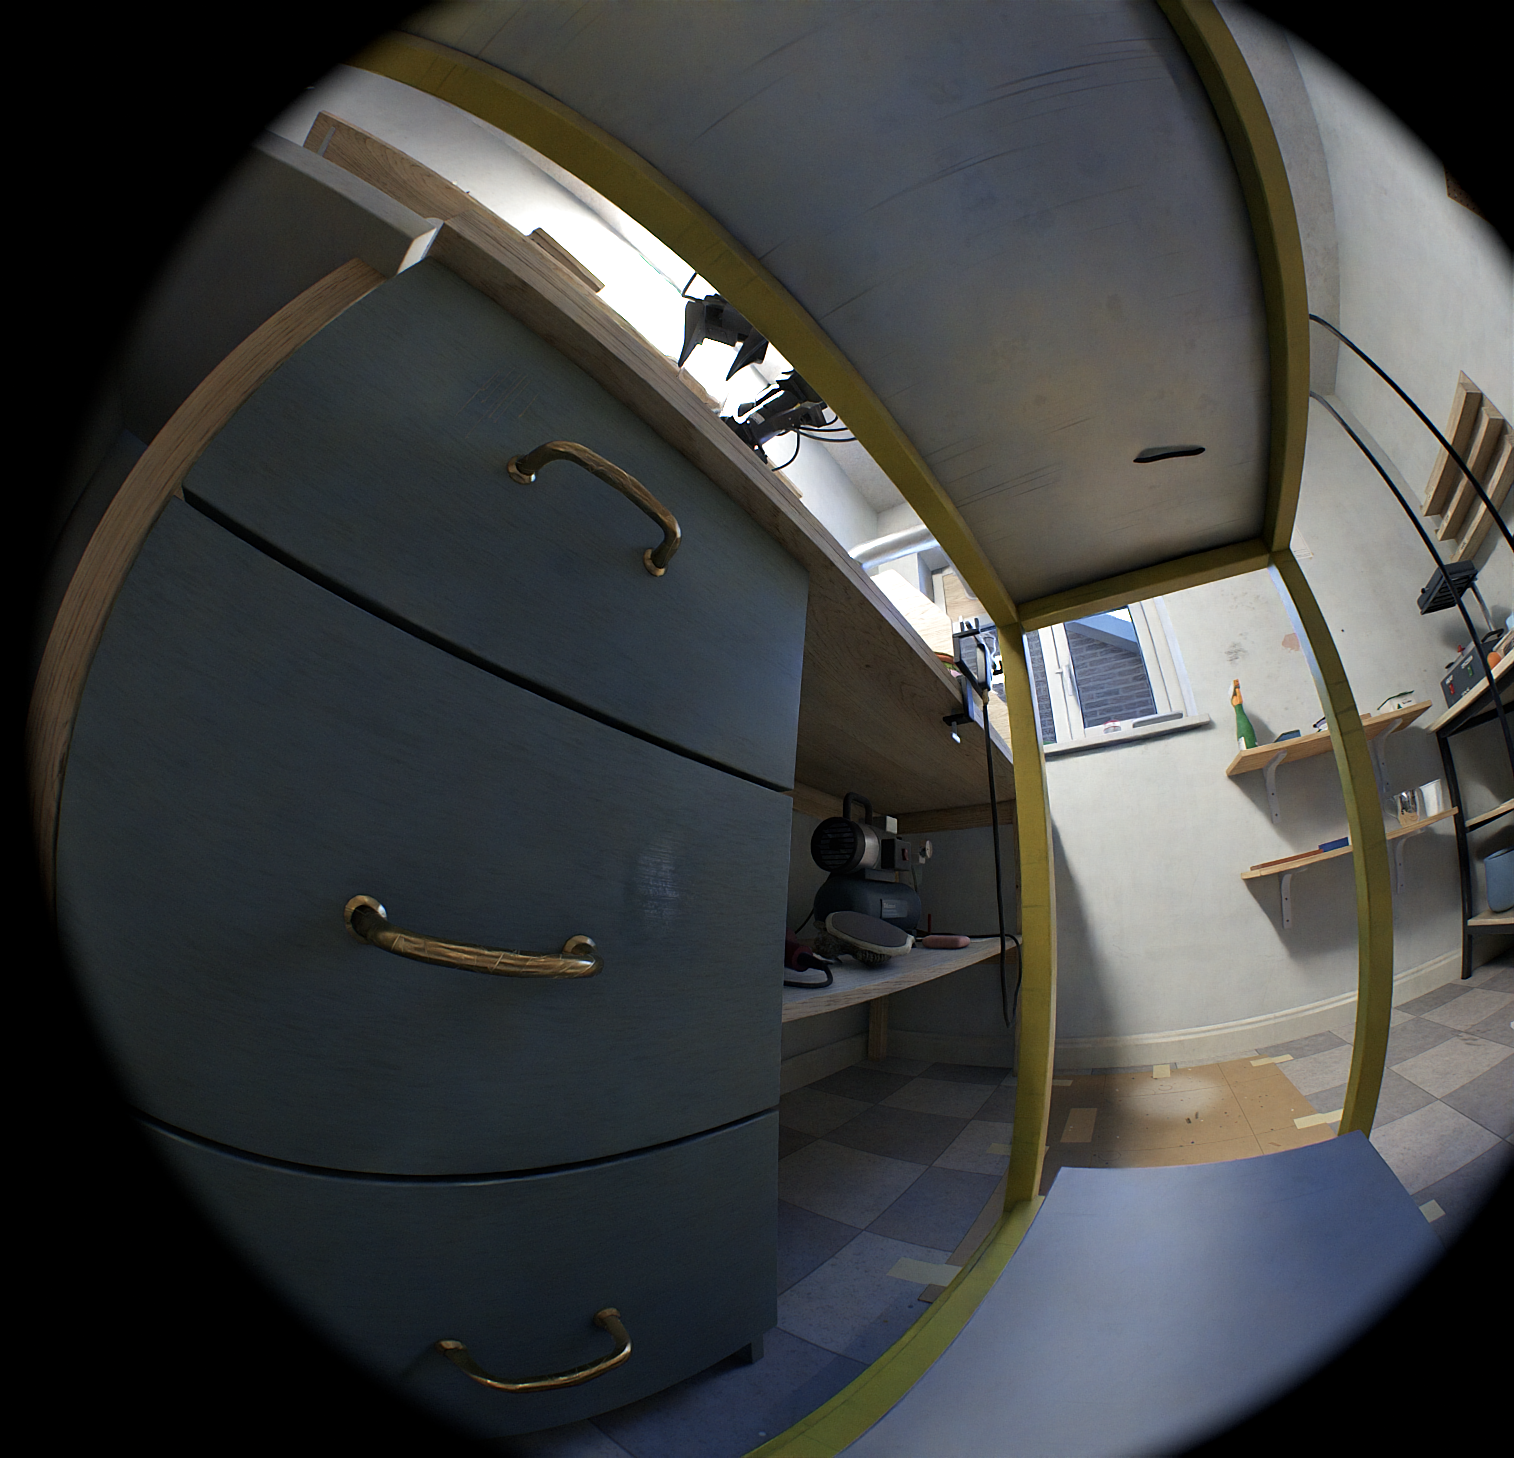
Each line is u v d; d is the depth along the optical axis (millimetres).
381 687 139
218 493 57
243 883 67
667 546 272
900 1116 835
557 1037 170
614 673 254
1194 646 1260
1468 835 454
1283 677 1045
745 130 110
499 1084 135
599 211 847
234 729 75
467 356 170
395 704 144
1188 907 1028
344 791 118
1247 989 826
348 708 124
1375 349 568
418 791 148
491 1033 143
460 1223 76
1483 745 464
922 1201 477
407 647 152
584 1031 184
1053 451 310
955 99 88
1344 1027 557
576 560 240
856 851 831
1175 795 1164
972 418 294
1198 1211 100
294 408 84
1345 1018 575
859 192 150
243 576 77
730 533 369
